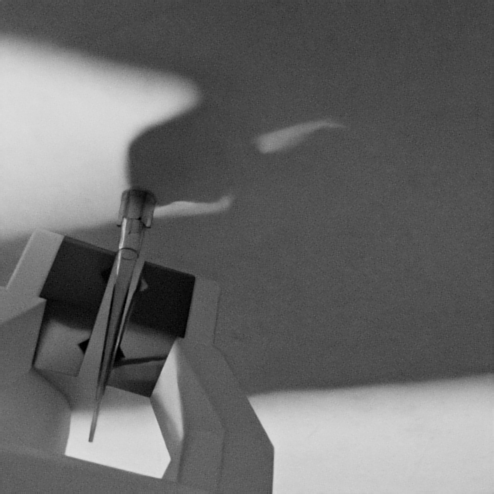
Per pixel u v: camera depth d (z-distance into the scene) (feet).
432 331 0.581
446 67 0.364
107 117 0.405
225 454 0.320
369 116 0.394
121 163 0.436
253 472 0.319
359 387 0.673
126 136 0.416
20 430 0.637
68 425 0.708
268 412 0.731
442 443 0.775
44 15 0.351
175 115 0.401
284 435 0.779
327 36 0.352
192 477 0.306
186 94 0.388
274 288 0.541
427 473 0.854
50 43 0.365
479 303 0.543
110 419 0.768
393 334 0.588
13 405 0.629
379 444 0.787
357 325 0.579
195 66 0.372
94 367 0.667
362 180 0.437
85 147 0.426
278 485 0.919
